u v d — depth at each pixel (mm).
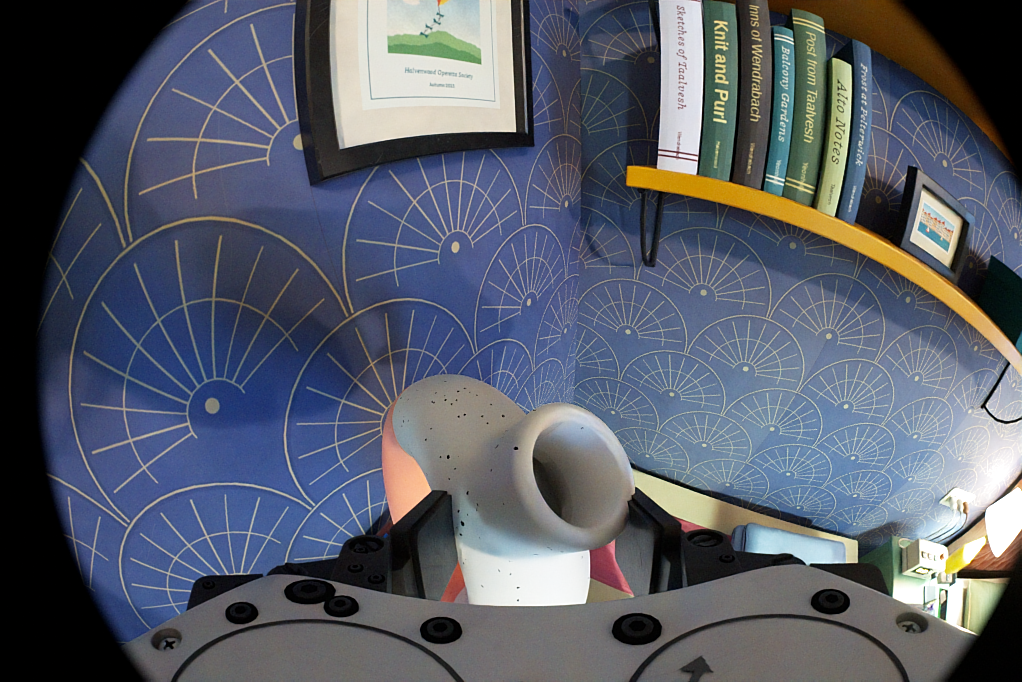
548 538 71
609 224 508
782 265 381
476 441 107
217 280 105
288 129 105
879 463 408
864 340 342
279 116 94
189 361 97
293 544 188
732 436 633
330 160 128
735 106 186
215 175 77
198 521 100
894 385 327
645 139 380
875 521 468
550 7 217
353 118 134
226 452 129
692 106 206
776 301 420
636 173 269
